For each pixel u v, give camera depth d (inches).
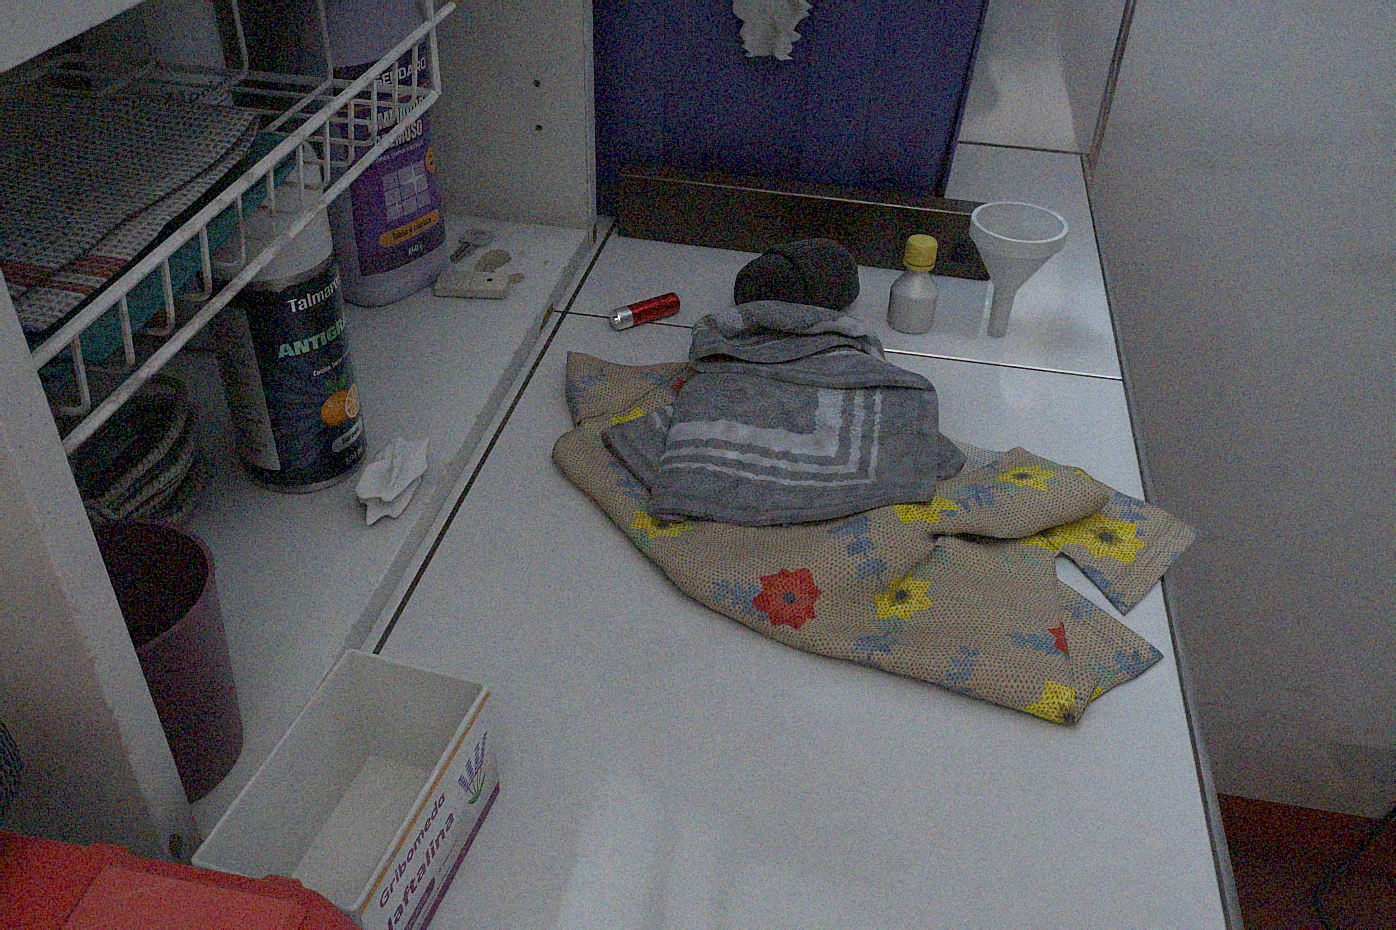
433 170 30.87
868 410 26.96
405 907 16.75
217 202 16.03
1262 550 51.62
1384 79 39.73
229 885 12.73
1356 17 38.80
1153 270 45.09
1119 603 23.93
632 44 33.74
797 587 22.86
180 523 23.71
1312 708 56.34
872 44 32.55
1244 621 54.05
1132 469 27.72
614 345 31.40
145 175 17.51
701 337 28.53
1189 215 43.61
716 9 32.79
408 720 19.37
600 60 34.32
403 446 25.07
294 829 18.15
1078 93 41.81
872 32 32.34
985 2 32.36
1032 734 21.23
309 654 21.24
